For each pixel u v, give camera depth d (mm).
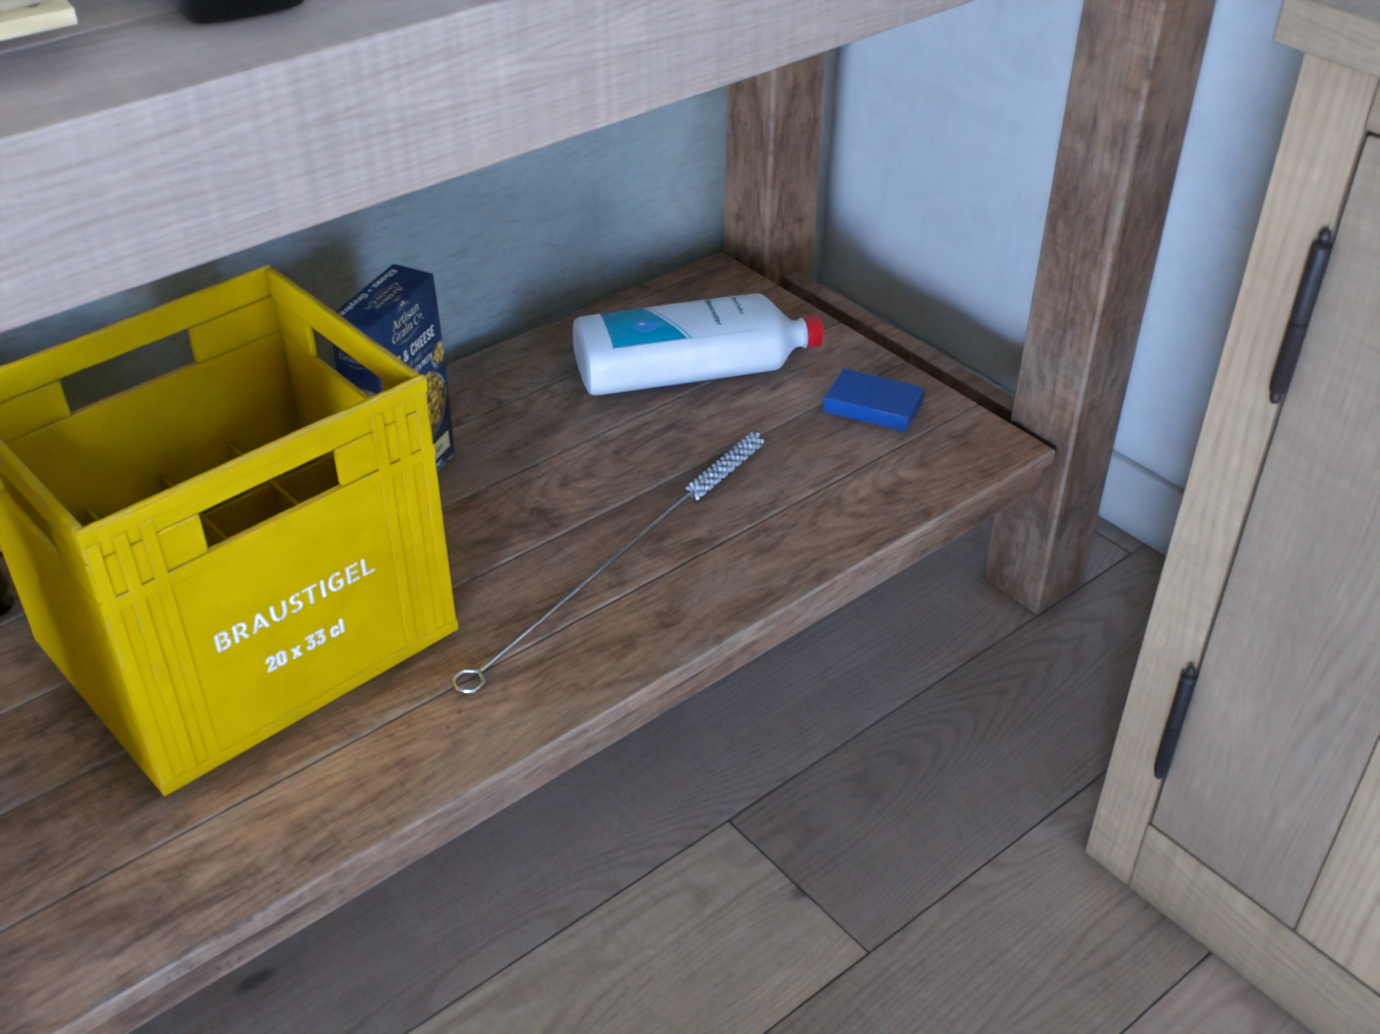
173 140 704
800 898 1355
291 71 726
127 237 714
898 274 1902
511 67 808
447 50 776
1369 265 929
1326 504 1026
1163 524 1705
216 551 1062
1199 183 1497
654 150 1713
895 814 1430
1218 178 1477
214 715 1139
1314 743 1122
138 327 1189
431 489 1181
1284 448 1035
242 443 1314
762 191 1718
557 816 1427
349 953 1309
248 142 730
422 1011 1265
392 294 1327
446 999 1274
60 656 1215
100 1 780
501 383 1589
